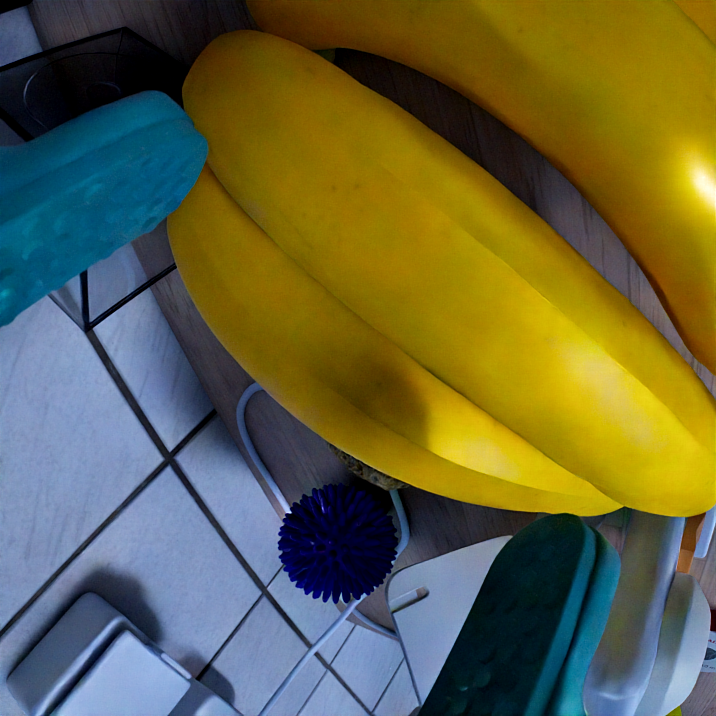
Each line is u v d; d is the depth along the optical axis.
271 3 0.092
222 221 0.109
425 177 0.076
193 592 0.345
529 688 0.054
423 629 0.124
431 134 0.083
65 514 0.263
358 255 0.079
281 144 0.080
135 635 0.262
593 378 0.081
